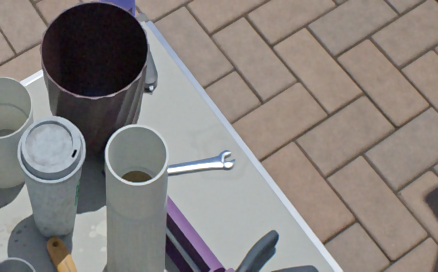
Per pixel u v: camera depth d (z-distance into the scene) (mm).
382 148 2447
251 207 1460
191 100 1583
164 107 1578
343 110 2523
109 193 1300
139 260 1339
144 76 1449
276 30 2692
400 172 2403
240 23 2715
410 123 2486
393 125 2491
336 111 2528
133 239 1317
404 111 2509
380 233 2308
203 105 1576
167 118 1565
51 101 1478
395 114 2505
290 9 2734
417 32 2659
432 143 2446
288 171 2425
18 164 1484
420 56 2615
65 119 1407
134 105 1462
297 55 2638
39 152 1382
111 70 1569
